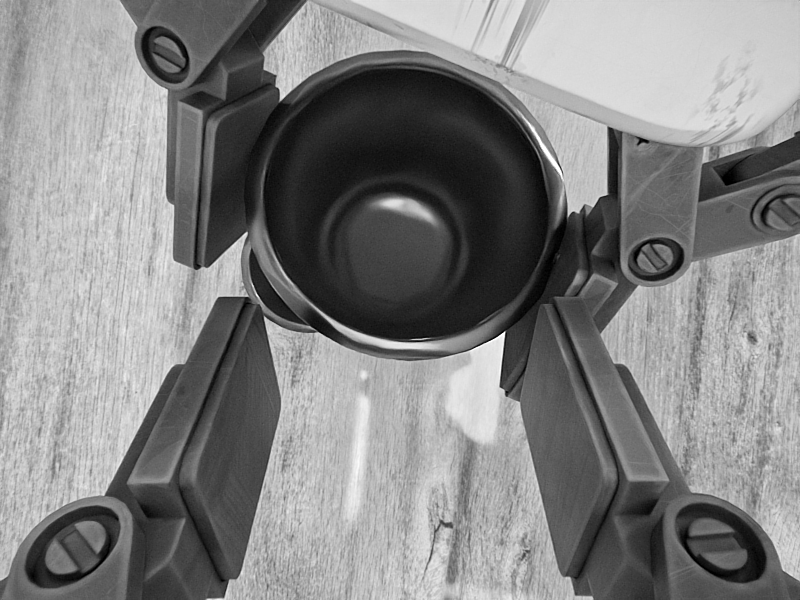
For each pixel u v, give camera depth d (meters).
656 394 0.325
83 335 0.328
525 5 0.069
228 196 0.115
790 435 0.324
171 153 0.110
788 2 0.063
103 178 0.330
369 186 0.162
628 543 0.064
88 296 0.328
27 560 0.057
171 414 0.070
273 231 0.115
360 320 0.145
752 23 0.065
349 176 0.154
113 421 0.326
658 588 0.058
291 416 0.326
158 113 0.331
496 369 0.326
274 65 0.331
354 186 0.159
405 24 0.074
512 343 0.125
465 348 0.111
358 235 0.163
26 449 0.326
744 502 0.323
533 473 0.324
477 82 0.123
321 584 0.323
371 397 0.326
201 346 0.080
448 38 0.074
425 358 0.110
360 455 0.325
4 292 0.329
